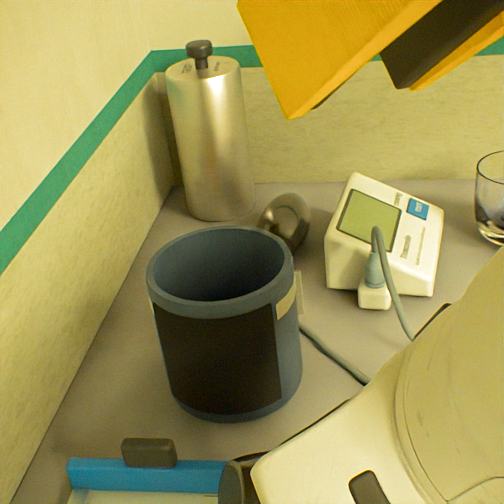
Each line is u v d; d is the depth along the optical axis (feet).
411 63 0.223
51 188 2.193
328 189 3.220
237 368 1.969
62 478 1.985
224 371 1.971
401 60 0.226
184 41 3.083
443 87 3.029
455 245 2.745
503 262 0.589
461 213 2.935
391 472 0.779
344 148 3.246
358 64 0.184
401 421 0.776
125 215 2.812
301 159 3.307
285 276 1.948
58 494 1.940
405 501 0.768
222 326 1.887
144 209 3.032
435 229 2.670
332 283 2.546
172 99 2.847
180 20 3.036
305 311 2.498
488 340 0.574
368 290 2.405
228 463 1.396
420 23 0.215
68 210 2.309
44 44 2.155
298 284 2.208
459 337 0.635
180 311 1.897
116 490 1.864
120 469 1.818
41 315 2.125
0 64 1.908
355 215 2.575
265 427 2.067
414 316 2.416
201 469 1.789
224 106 2.816
